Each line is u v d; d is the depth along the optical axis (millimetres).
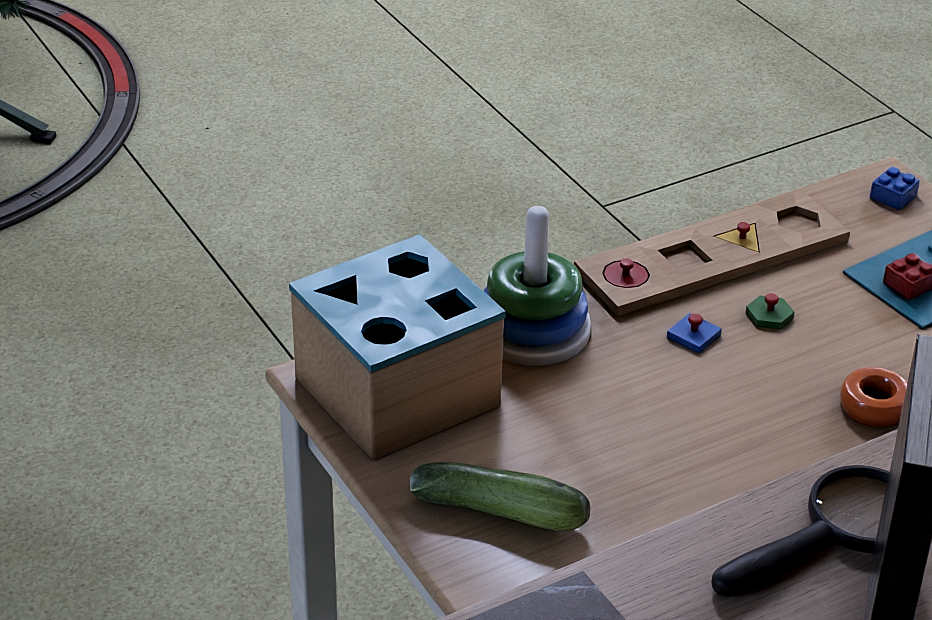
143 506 2469
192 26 3472
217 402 2636
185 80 3320
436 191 3058
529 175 3098
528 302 1890
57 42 3419
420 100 3279
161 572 2376
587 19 3514
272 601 2339
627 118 3242
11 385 2659
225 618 2316
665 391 1891
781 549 1355
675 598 1338
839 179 2198
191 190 3050
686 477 1791
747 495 1423
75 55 3383
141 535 2427
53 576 2368
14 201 2998
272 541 2422
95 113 3230
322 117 3230
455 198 3043
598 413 1863
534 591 1340
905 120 3255
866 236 2108
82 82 3310
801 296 2019
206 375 2682
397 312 1793
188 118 3222
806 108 3276
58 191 3031
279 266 2890
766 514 1407
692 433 1841
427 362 1772
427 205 3026
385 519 1741
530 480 1718
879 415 1837
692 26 3499
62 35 3439
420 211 3012
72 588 2352
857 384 1862
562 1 3568
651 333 1965
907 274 2002
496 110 3259
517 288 1903
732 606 1333
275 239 2946
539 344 1910
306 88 3305
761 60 3404
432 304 1906
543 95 3298
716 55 3416
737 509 1411
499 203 3033
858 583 1352
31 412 2614
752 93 3313
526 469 1797
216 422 2603
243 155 3133
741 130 3217
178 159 3121
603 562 1365
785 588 1347
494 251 2929
